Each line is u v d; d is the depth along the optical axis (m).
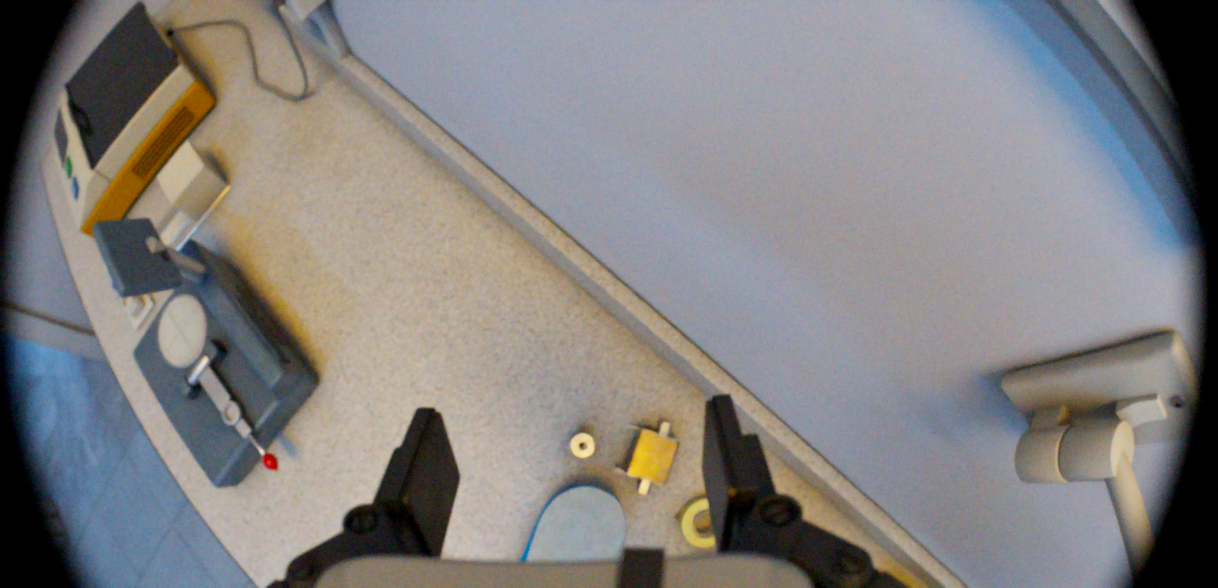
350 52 0.604
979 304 0.196
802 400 0.449
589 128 0.343
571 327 0.608
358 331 0.587
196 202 0.569
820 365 0.369
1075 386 0.157
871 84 0.161
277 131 0.639
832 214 0.235
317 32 0.603
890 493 0.461
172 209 0.596
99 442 1.234
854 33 0.149
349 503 0.539
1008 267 0.168
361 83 0.602
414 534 0.128
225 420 0.477
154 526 1.201
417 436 0.142
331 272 0.600
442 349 0.591
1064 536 0.249
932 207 0.181
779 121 0.213
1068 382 0.160
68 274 0.821
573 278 0.607
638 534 0.559
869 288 0.256
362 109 0.654
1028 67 0.106
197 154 0.547
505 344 0.598
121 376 0.536
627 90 0.277
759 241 0.304
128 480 1.223
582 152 0.380
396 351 0.586
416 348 0.588
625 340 0.609
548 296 0.614
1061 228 0.133
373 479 0.549
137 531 1.184
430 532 0.135
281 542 0.517
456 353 0.591
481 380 0.586
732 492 0.121
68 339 0.887
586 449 0.545
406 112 0.580
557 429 0.581
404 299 0.600
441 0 0.330
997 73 0.117
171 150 0.604
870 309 0.269
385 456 0.557
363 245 0.611
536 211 0.563
